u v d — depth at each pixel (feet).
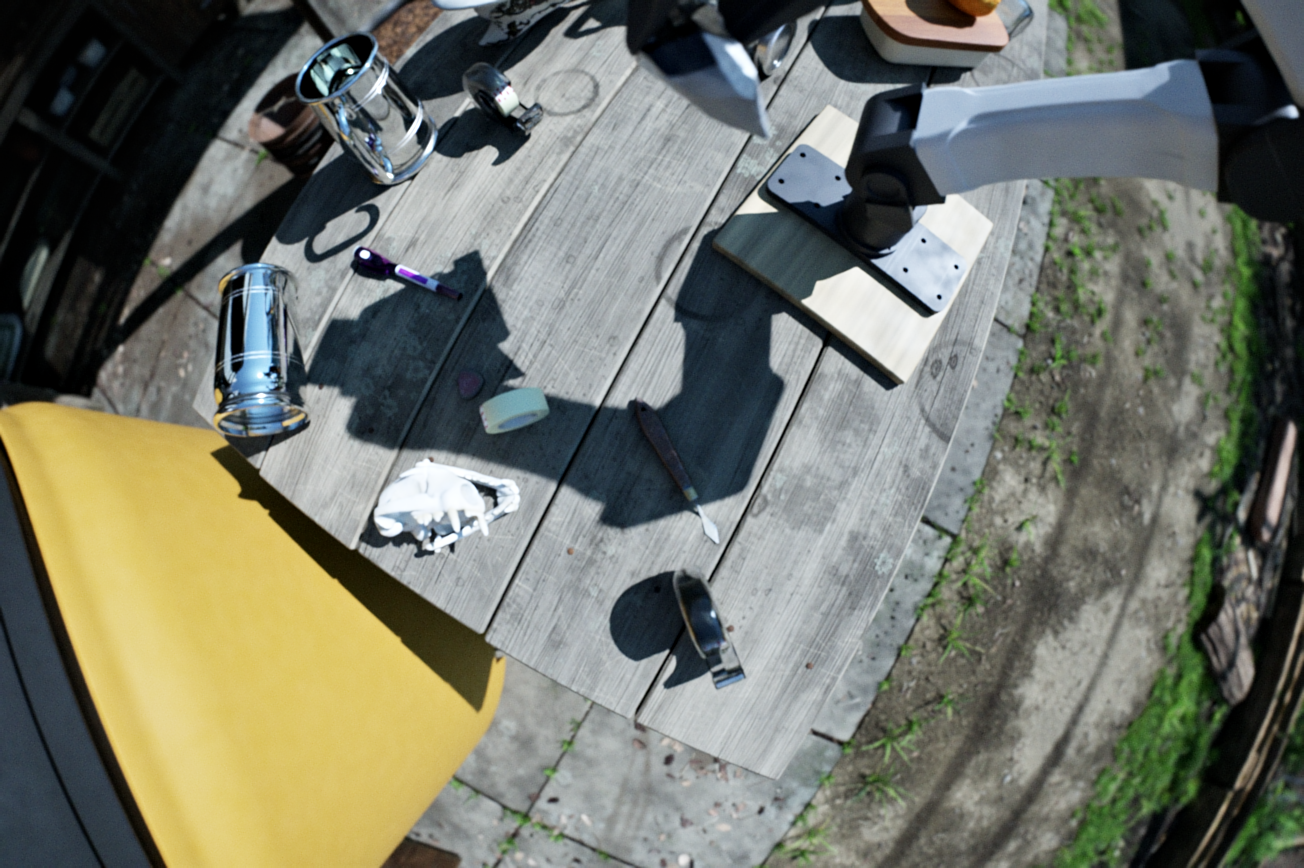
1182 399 3.894
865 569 1.365
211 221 4.461
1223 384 3.879
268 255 1.554
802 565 1.373
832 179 1.432
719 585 1.373
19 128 2.926
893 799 3.544
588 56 1.610
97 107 3.852
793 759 3.627
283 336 1.302
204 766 0.939
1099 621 3.650
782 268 1.432
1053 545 3.790
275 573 1.715
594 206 1.524
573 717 3.701
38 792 0.343
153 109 4.898
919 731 3.618
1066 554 3.758
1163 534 3.720
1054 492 3.842
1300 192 0.336
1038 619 3.701
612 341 1.467
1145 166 0.617
